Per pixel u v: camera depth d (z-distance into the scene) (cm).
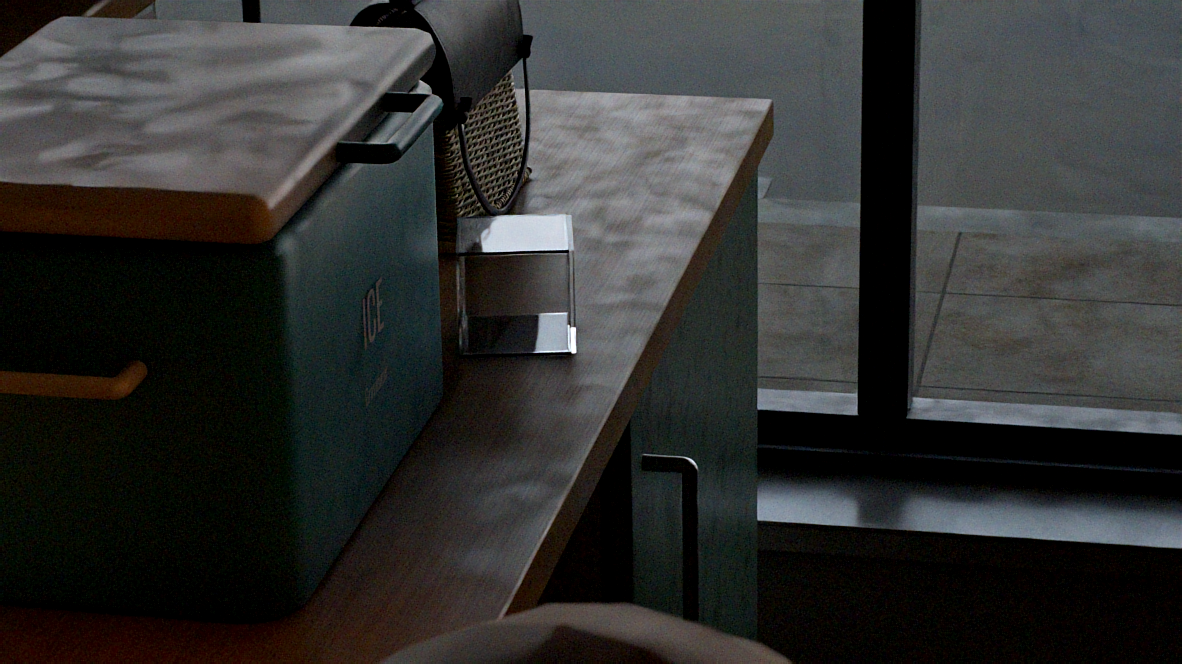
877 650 290.1
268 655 162.1
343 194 169.8
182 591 165.6
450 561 172.8
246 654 162.2
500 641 36.4
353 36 186.5
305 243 163.0
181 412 161.5
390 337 181.5
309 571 167.3
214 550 164.2
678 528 230.0
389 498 181.4
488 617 165.9
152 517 164.3
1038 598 284.6
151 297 159.4
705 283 236.2
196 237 157.9
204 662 161.4
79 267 159.7
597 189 236.8
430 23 217.2
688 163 242.7
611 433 194.6
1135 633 283.9
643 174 240.2
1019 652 287.1
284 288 160.1
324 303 167.3
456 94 219.1
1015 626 286.2
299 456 164.2
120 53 183.9
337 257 169.3
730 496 255.7
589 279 217.2
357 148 167.6
